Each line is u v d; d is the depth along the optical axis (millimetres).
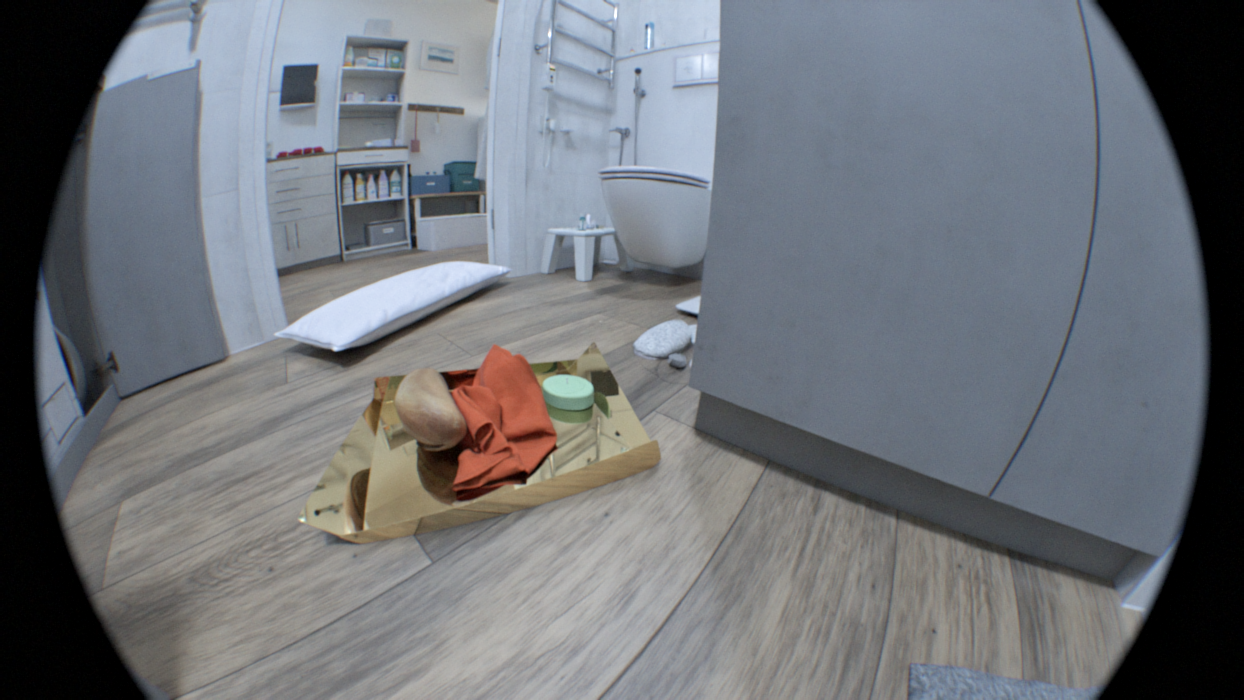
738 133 295
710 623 233
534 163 1313
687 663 200
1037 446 171
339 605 193
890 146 211
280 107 1331
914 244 227
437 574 255
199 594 117
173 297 388
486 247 2399
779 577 271
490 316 934
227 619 119
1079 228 108
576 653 207
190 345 454
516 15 944
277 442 360
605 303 1095
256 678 91
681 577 279
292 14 1020
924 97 173
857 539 300
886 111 201
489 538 305
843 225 264
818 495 371
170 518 160
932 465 256
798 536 316
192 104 258
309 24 1186
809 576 267
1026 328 169
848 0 170
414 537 287
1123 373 89
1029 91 99
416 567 256
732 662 198
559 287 1270
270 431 377
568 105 1328
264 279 640
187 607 96
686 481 402
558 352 733
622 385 617
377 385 488
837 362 305
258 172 530
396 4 1641
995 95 126
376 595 216
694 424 515
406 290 814
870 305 269
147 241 283
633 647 214
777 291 326
